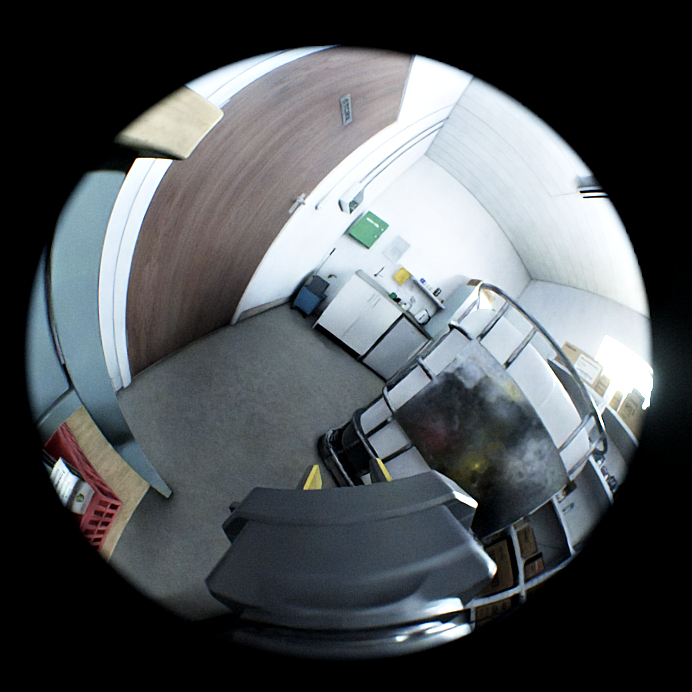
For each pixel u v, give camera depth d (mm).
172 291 496
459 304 2038
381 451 718
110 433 61
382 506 51
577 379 222
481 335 516
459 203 1706
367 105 244
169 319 569
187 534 234
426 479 62
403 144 829
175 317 605
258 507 53
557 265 1049
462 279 2243
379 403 814
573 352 715
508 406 405
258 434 787
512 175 628
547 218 676
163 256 348
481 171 976
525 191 670
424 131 658
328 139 433
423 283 2268
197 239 444
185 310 651
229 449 626
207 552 224
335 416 1279
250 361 1129
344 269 2433
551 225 692
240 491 513
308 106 180
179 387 642
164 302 484
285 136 297
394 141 717
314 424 1089
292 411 1057
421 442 586
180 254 417
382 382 2409
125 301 283
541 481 230
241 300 1162
